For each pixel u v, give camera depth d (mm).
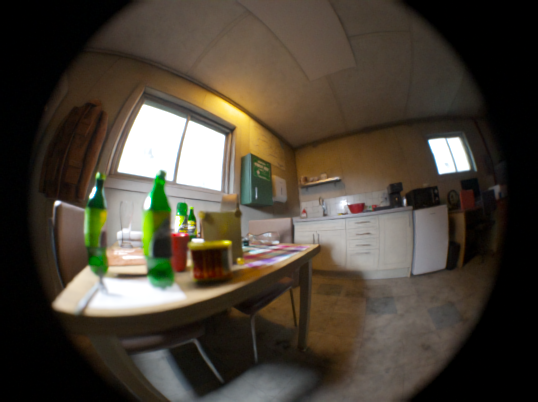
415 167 1299
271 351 533
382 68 664
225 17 360
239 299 230
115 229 501
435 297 355
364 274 1363
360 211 1679
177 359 321
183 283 217
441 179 938
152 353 271
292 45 694
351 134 2037
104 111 316
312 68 947
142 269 232
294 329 750
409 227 1032
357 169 1988
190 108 1065
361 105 1378
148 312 98
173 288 186
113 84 319
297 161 2757
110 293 86
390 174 1610
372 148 1809
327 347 493
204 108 1140
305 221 2045
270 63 942
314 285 1517
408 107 1027
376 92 1054
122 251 314
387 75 721
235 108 1534
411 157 1339
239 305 512
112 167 532
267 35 605
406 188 1419
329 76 1033
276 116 1830
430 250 767
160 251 175
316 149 2503
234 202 464
